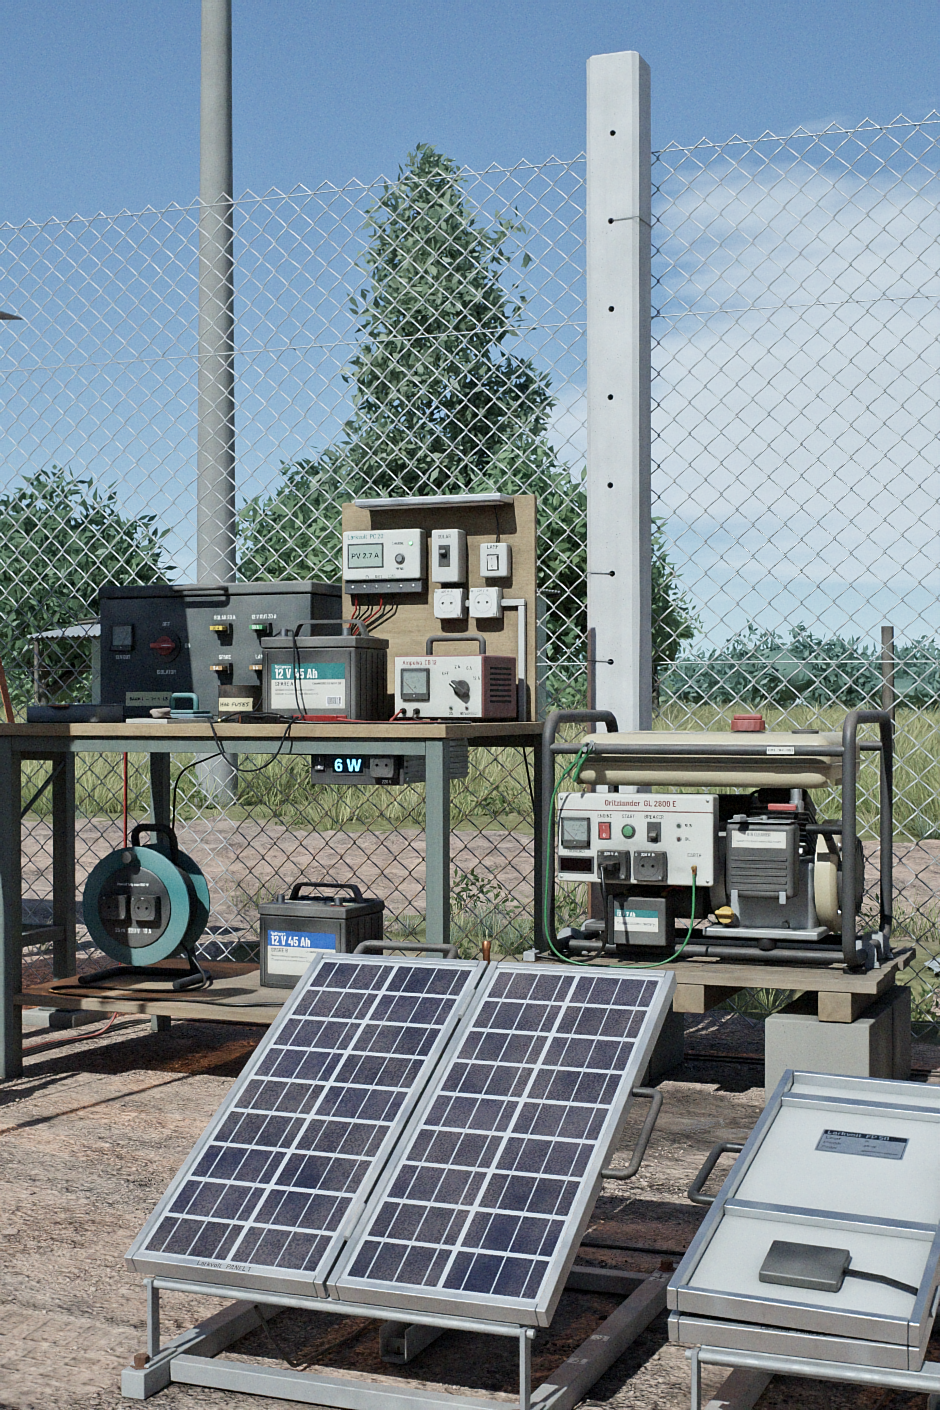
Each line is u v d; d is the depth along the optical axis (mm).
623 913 3540
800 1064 3359
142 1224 2706
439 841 3410
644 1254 2556
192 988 3815
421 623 3943
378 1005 2377
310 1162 2139
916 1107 2210
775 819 3479
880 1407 1984
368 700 3736
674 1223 2709
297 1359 2146
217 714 4003
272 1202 2092
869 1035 3314
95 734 3673
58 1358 2144
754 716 3600
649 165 4172
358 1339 2214
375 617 3983
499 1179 2055
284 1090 2263
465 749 3764
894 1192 2027
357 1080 2253
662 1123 3357
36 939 4317
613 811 3531
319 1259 2000
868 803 12165
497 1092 2185
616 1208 2791
